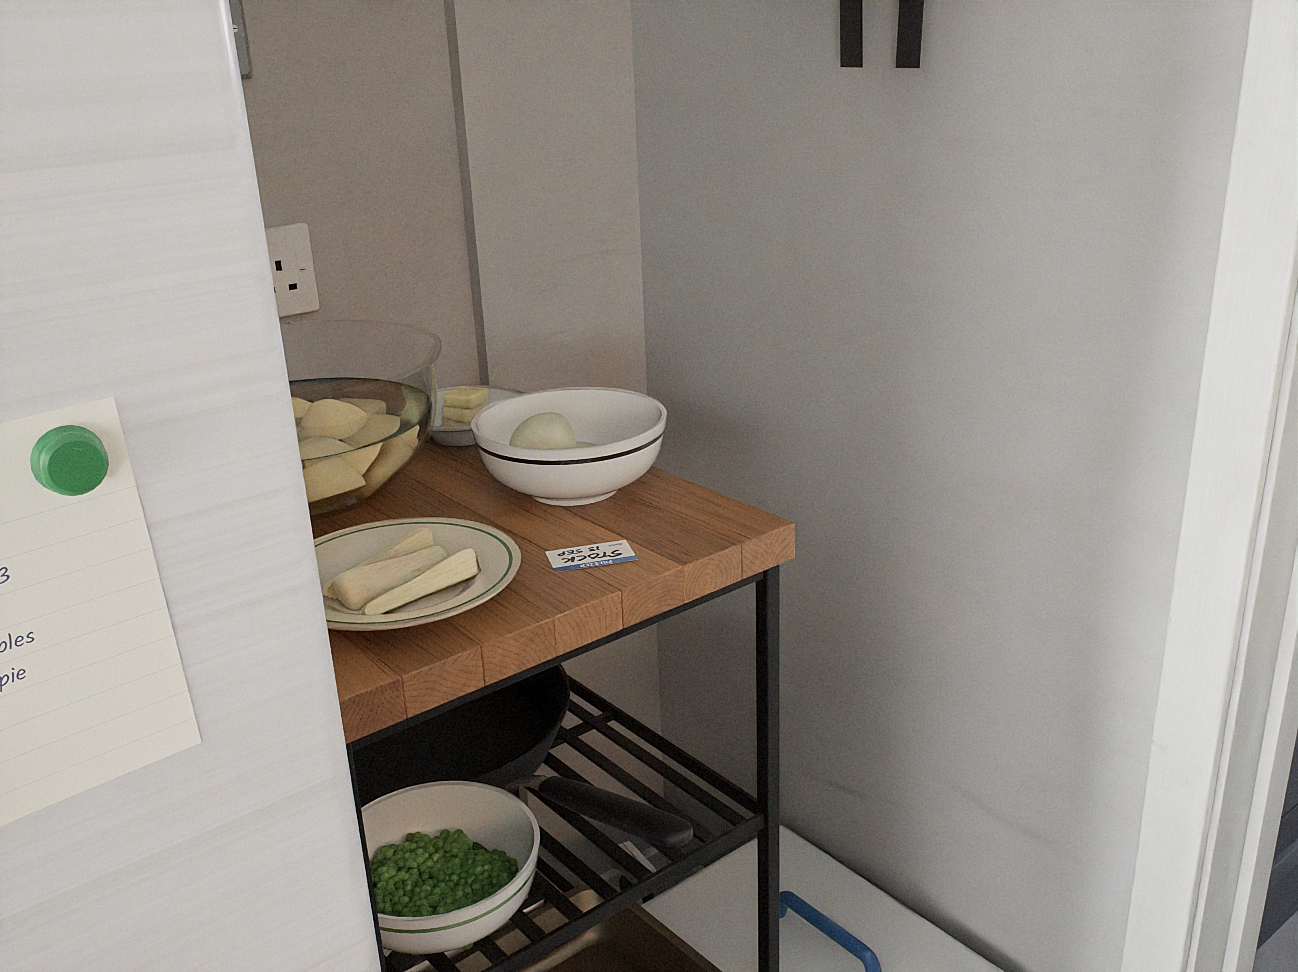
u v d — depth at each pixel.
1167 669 0.993
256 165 1.127
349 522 0.941
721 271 1.314
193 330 0.434
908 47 1.011
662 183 1.352
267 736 0.498
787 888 1.342
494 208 1.276
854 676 1.319
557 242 1.338
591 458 0.898
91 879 0.466
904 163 1.084
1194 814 1.010
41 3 0.377
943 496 1.151
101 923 0.474
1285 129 0.812
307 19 1.121
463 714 1.154
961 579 1.161
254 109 1.113
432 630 0.770
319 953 0.545
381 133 1.196
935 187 1.064
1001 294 1.040
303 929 0.536
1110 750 1.077
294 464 0.475
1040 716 1.129
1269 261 0.843
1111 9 0.898
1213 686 0.964
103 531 0.433
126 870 0.474
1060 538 1.059
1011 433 1.070
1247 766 1.017
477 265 1.284
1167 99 0.883
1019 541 1.095
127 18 0.394
